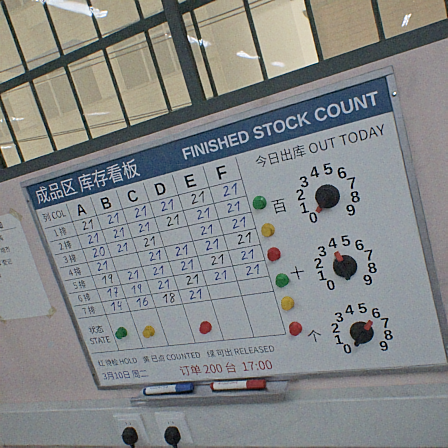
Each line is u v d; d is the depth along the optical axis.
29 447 1.386
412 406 0.871
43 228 1.111
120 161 0.984
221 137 0.890
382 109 0.777
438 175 0.787
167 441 1.073
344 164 0.824
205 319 1.021
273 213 0.896
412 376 0.903
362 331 0.876
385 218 0.825
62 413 1.223
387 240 0.835
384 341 0.890
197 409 1.057
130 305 1.084
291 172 0.862
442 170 0.783
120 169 0.990
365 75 0.768
